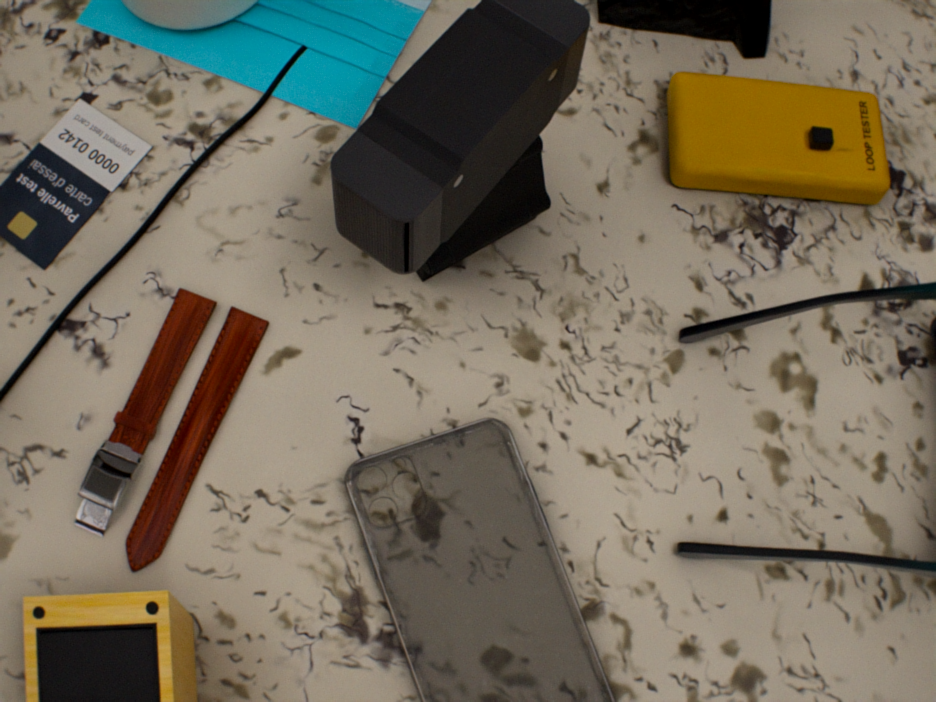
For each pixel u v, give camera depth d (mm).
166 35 679
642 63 684
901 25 704
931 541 592
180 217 640
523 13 544
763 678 566
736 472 602
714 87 653
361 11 684
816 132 635
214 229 638
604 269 638
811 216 654
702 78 655
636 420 609
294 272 631
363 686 560
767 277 640
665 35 691
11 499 584
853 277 642
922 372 624
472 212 596
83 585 571
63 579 571
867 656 571
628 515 592
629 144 664
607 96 675
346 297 627
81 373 608
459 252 606
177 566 576
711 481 600
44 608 502
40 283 624
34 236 632
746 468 603
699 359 622
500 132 531
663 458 603
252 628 567
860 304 636
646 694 562
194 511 586
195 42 677
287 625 568
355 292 628
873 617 578
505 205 606
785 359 624
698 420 611
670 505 595
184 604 570
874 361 625
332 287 629
